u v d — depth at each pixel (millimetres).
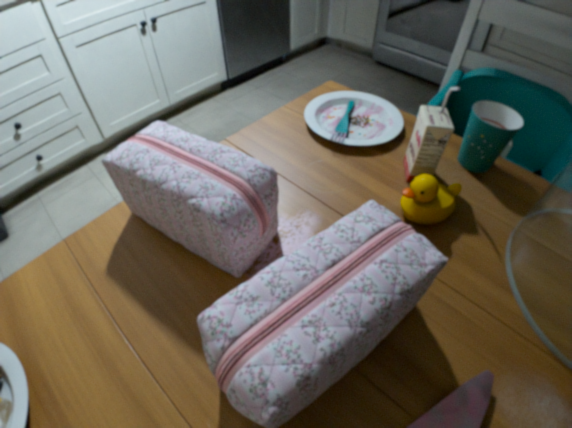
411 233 277
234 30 1857
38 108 1309
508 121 445
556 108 658
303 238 407
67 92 1364
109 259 391
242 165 325
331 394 288
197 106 2031
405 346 314
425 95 2078
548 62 1542
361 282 234
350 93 615
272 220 348
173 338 325
